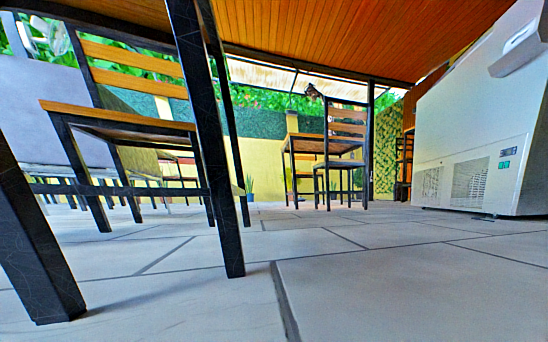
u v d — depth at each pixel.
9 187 0.246
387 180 5.925
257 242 0.743
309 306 0.313
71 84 1.161
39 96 1.132
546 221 1.169
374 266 0.481
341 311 0.299
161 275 0.444
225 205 0.385
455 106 1.547
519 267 0.464
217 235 0.886
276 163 5.766
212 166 0.364
